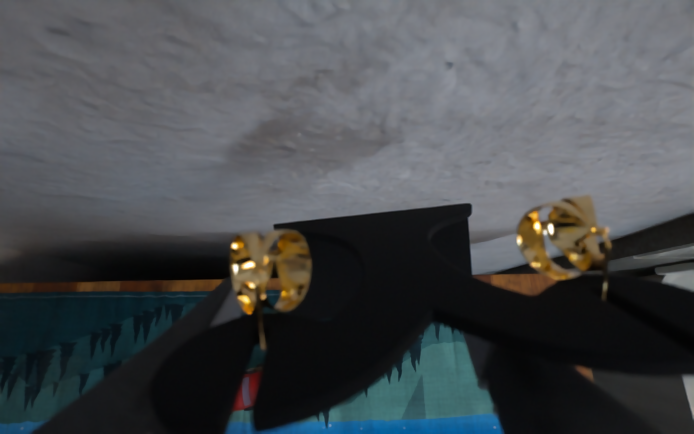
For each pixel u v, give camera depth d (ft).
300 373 0.194
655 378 1.793
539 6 0.405
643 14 0.418
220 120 0.602
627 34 0.446
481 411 1.093
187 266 2.233
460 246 0.546
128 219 1.136
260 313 0.229
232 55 0.457
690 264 1.603
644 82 0.540
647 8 0.410
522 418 0.217
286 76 0.500
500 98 0.570
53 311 1.129
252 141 0.679
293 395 0.178
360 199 0.992
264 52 0.454
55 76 0.487
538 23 0.427
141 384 0.215
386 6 0.398
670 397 1.710
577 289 0.254
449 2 0.396
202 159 0.752
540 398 0.210
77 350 1.100
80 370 1.084
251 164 0.787
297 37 0.434
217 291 0.315
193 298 1.156
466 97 0.566
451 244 0.545
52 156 0.717
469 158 0.798
